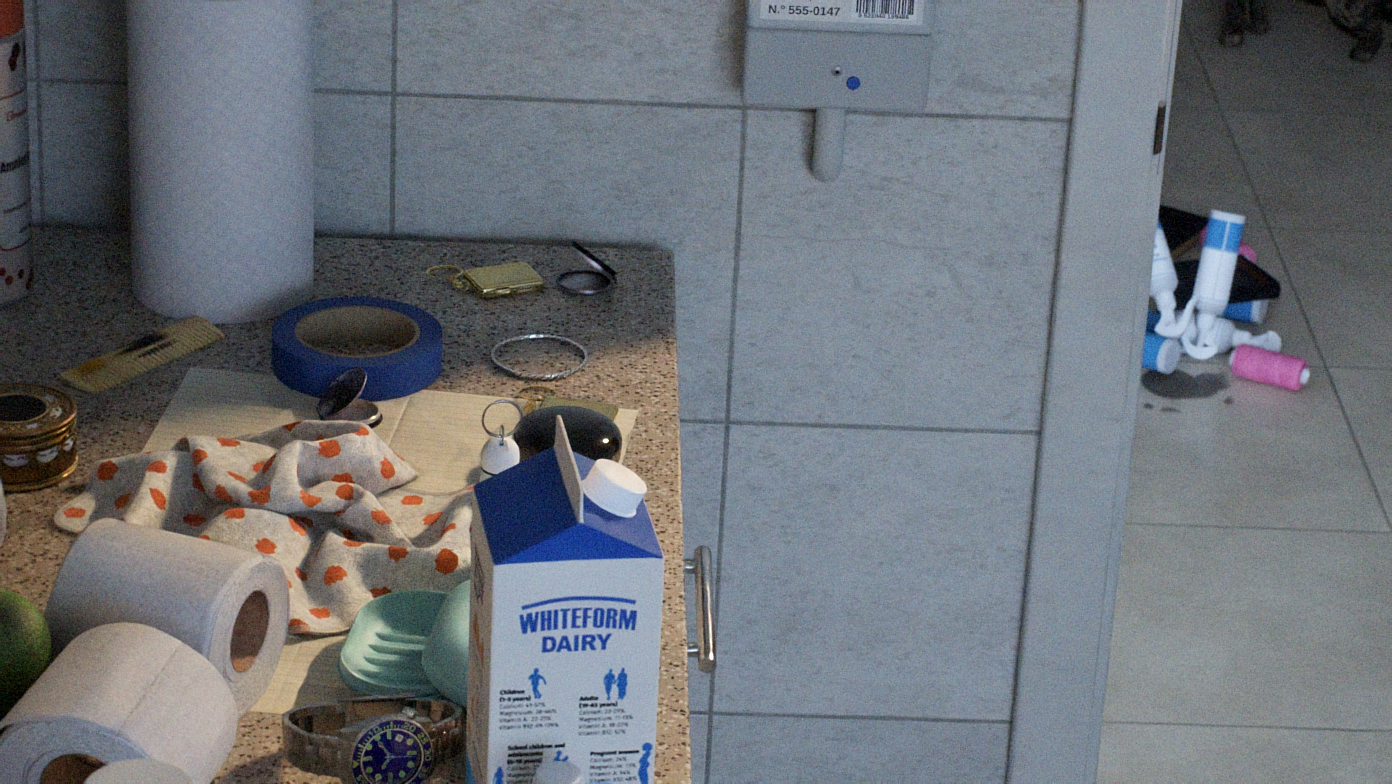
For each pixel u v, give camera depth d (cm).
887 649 279.3
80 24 255.6
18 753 182.3
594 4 256.1
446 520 218.1
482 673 175.5
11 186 243.3
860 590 277.0
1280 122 542.2
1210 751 377.3
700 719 281.5
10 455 221.5
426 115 259.3
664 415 236.9
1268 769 374.7
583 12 256.3
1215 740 379.4
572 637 172.5
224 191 241.8
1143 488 430.9
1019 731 281.1
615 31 257.0
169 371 238.9
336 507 217.8
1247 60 565.7
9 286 246.1
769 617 277.8
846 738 282.6
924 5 250.6
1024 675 279.0
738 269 265.2
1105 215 262.7
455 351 244.0
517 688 173.2
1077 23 257.7
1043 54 258.7
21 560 214.8
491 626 171.5
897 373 269.2
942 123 260.7
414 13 256.0
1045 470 271.4
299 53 241.2
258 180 242.3
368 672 204.4
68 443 223.7
